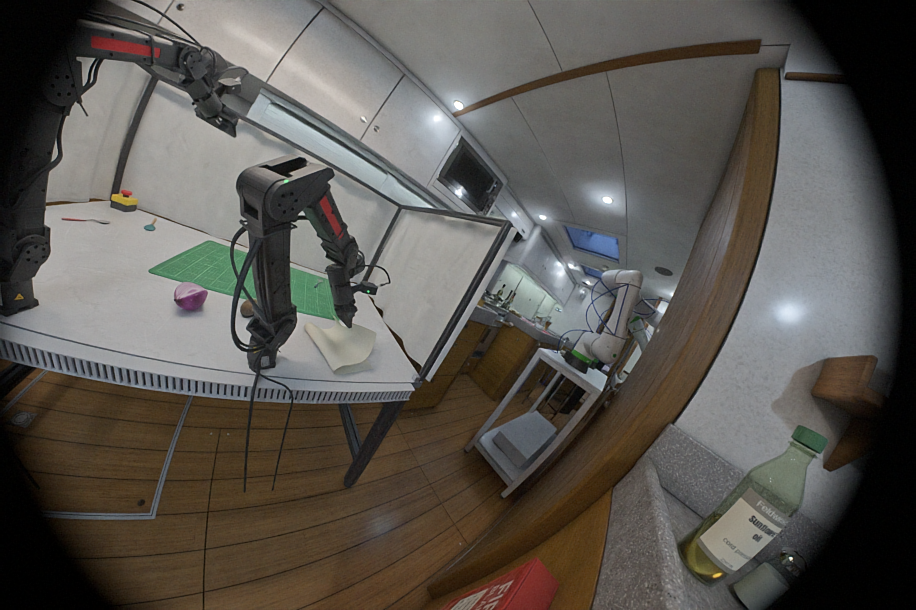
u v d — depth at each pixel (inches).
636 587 2.88
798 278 5.80
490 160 58.82
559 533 11.52
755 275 8.09
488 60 26.48
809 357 4.68
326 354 18.31
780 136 6.22
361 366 21.15
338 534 19.90
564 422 90.52
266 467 23.10
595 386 33.62
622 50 14.83
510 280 105.62
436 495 33.37
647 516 5.43
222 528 12.91
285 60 23.42
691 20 7.50
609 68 17.88
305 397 14.74
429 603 14.68
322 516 21.21
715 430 7.91
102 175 11.99
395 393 20.77
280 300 12.60
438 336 26.86
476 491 37.50
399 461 37.60
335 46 26.25
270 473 22.68
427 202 62.26
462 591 13.13
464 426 58.67
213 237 26.80
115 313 7.51
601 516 8.83
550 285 118.63
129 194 15.18
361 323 30.69
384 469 34.23
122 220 13.89
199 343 11.31
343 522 21.83
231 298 17.99
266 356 13.29
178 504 11.74
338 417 40.54
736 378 7.90
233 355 12.67
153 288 11.54
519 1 15.03
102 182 12.34
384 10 21.66
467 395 77.41
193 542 9.78
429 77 35.84
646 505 6.11
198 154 21.12
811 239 5.16
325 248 17.26
